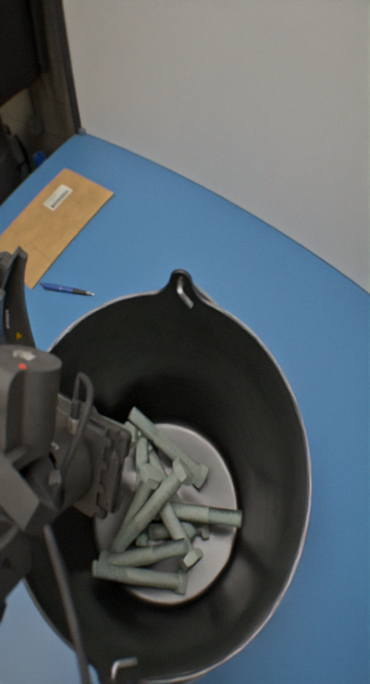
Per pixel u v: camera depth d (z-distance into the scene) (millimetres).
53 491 226
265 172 688
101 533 491
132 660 237
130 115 799
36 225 760
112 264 712
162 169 853
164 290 395
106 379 458
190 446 554
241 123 642
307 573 475
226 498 520
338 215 639
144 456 496
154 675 245
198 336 434
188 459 504
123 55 676
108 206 789
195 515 439
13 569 175
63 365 389
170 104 709
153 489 452
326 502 522
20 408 202
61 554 362
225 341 417
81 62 752
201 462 543
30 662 398
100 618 331
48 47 1217
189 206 791
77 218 767
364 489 529
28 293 679
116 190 815
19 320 394
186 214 779
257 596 308
